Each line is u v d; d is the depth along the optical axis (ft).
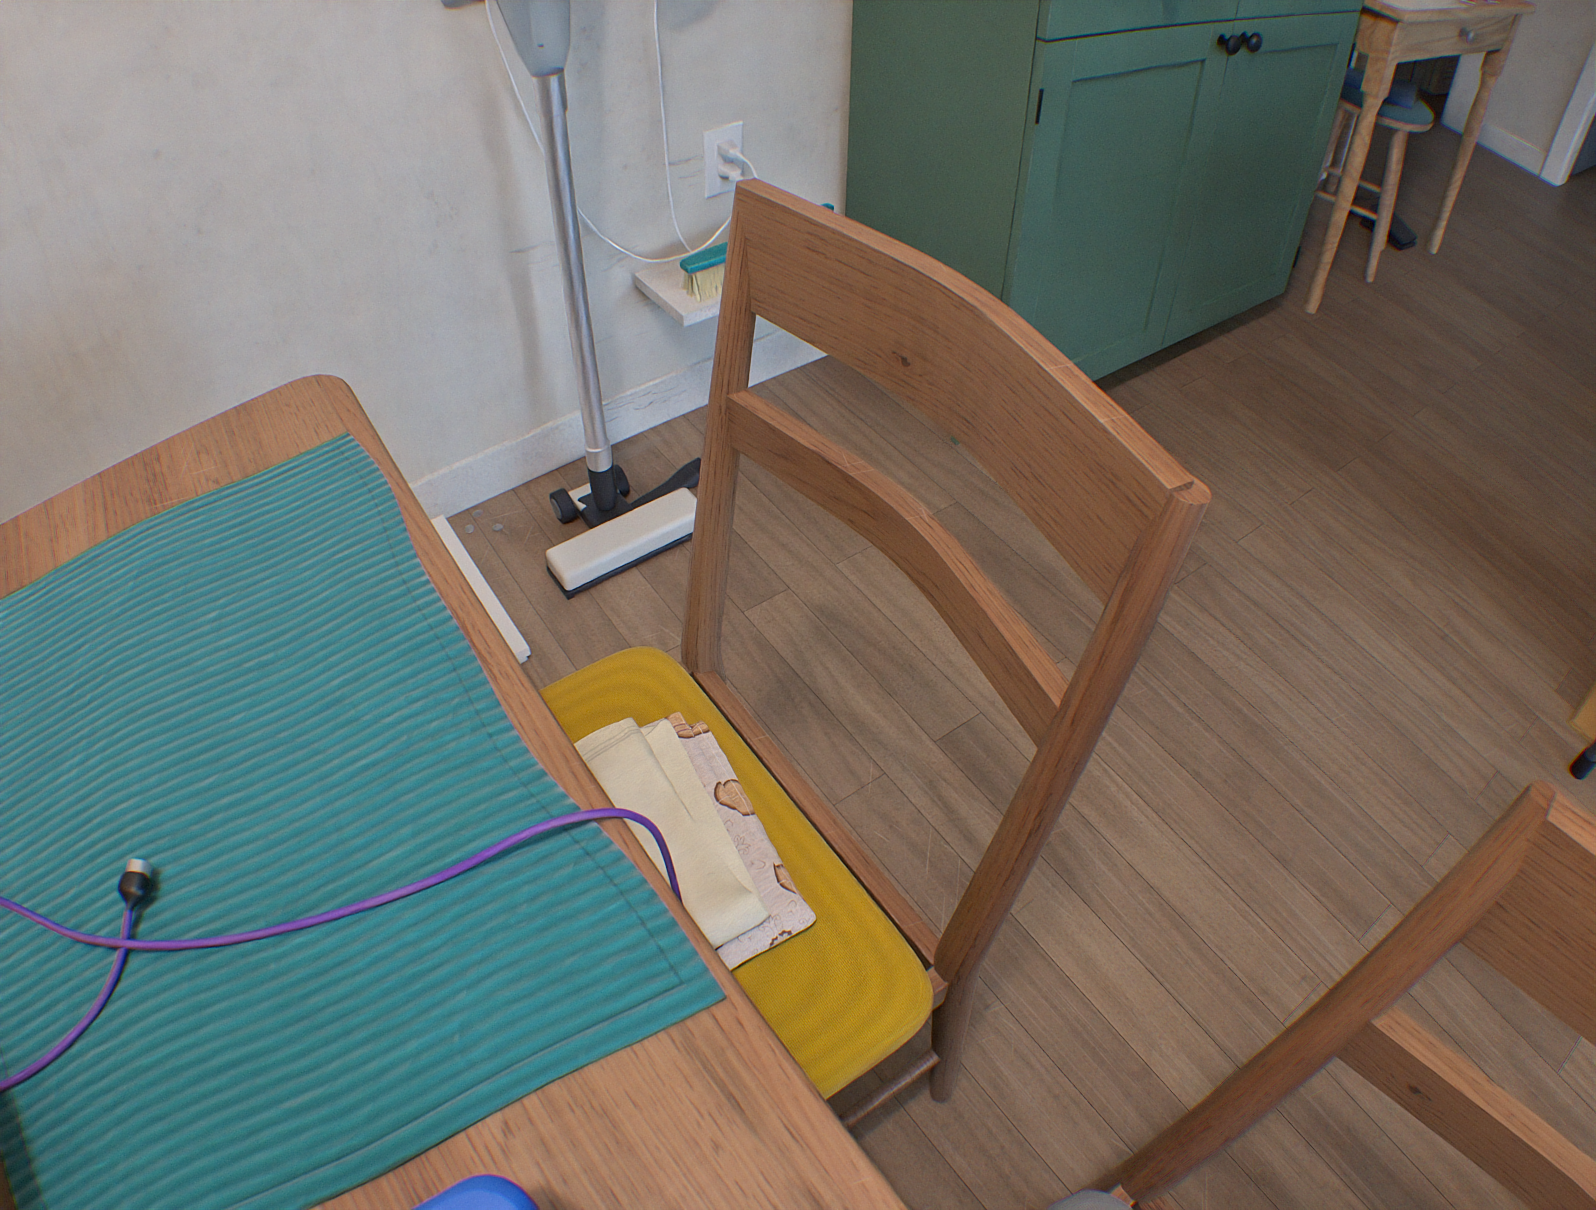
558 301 5.035
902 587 5.099
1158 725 4.547
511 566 5.190
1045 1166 3.286
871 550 5.266
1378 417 6.137
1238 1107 1.666
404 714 1.546
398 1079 1.170
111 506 1.890
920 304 1.870
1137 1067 3.516
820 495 2.332
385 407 4.810
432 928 1.317
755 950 2.276
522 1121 1.156
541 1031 1.224
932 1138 3.372
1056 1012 3.677
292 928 1.295
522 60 4.076
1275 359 6.515
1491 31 6.007
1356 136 5.886
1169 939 3.858
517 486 5.590
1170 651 4.832
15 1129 1.062
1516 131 9.608
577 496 5.328
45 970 1.221
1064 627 4.931
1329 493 5.616
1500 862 1.139
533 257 4.783
